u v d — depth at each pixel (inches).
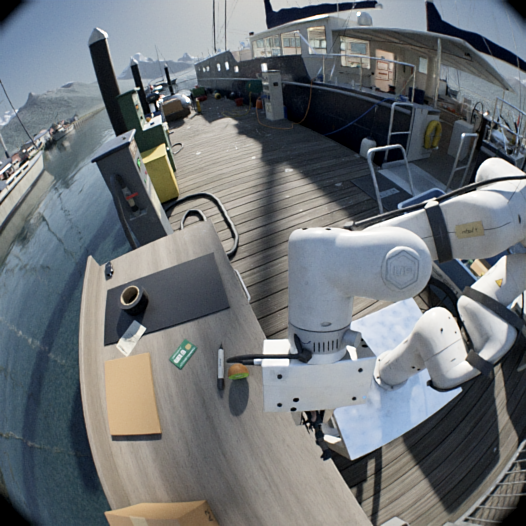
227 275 31.87
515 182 5.92
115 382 21.76
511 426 22.93
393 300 7.82
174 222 97.16
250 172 118.38
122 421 18.45
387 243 7.44
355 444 17.15
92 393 19.47
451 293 39.43
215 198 102.52
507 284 9.22
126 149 48.29
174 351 25.03
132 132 53.70
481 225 6.95
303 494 13.28
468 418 32.70
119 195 55.85
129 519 6.68
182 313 28.32
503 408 28.88
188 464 16.00
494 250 6.69
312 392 9.66
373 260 7.64
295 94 177.76
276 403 9.83
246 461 16.34
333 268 8.33
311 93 157.97
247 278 73.03
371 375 9.44
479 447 24.88
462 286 38.04
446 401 17.43
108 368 22.98
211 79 397.68
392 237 7.43
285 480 14.62
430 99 189.88
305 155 127.17
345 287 8.40
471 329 11.10
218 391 21.65
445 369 11.22
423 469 28.09
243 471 15.58
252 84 178.45
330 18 113.43
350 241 8.14
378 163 137.27
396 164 113.51
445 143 146.90
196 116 241.81
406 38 90.23
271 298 67.39
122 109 84.16
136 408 19.73
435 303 58.25
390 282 7.38
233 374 20.91
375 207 90.64
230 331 26.34
